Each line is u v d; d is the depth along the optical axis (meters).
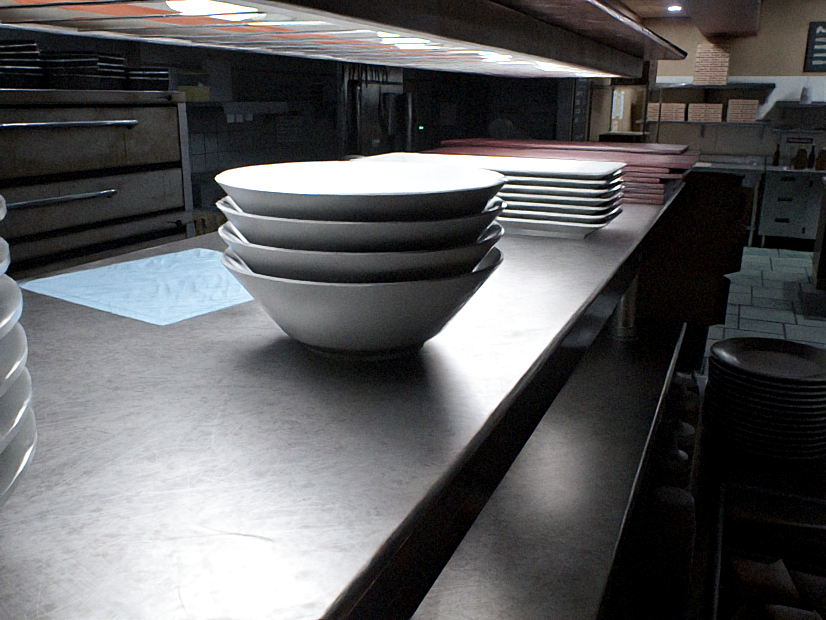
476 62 0.956
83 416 0.415
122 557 0.289
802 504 1.405
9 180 2.867
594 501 0.975
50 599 0.265
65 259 3.130
